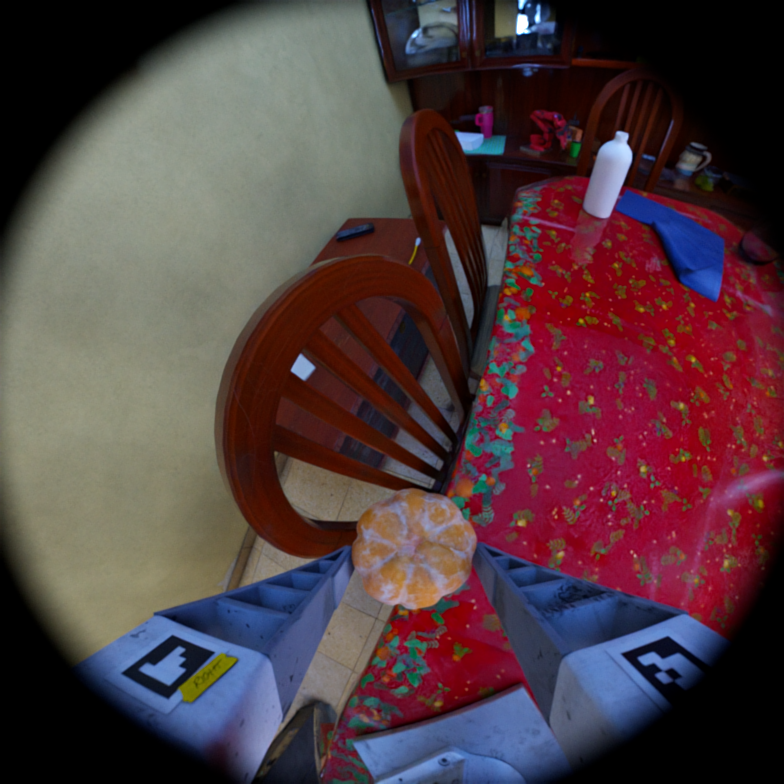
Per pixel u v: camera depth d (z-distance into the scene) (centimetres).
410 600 9.0
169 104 31.2
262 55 40.0
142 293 47.1
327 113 70.5
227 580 99.0
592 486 28.8
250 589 6.6
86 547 40.8
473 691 21.8
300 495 117.7
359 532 11.3
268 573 106.0
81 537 39.7
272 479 16.9
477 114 106.3
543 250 44.6
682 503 23.2
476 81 87.7
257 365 14.4
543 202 50.3
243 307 80.0
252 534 111.2
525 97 86.7
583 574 24.8
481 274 60.4
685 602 18.1
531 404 35.3
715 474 22.5
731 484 21.0
